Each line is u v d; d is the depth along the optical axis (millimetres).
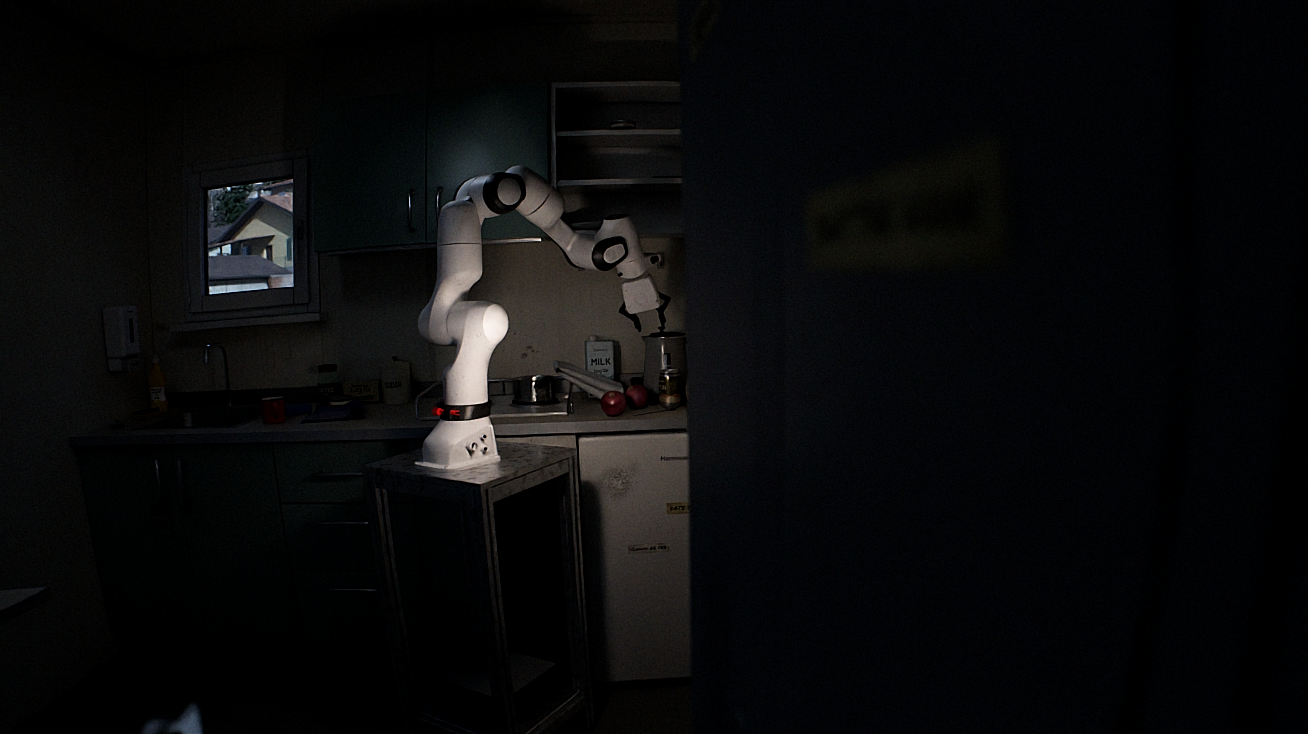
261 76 2467
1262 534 84
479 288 2689
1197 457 96
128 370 2245
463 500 1658
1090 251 122
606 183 2432
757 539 417
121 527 2095
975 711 165
